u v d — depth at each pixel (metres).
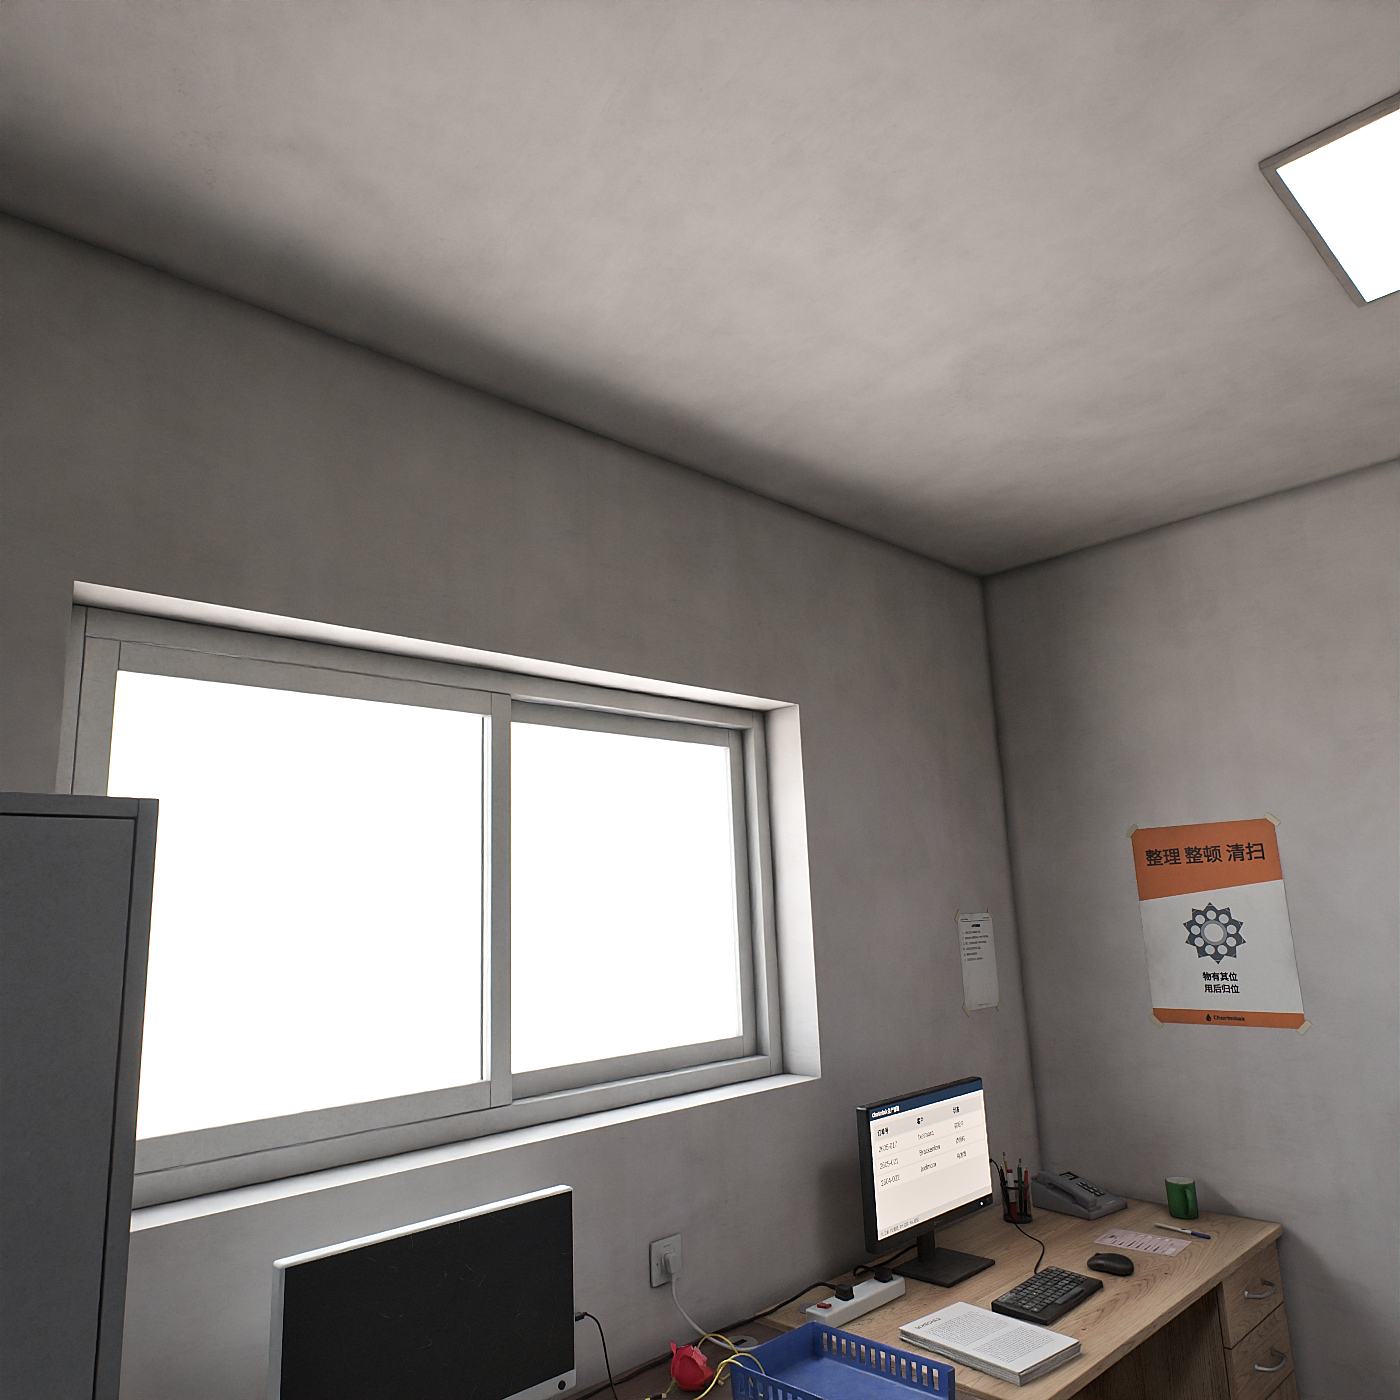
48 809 1.156
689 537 2.685
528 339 2.091
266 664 1.973
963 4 1.350
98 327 1.736
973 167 1.652
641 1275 2.172
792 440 2.591
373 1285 1.586
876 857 3.011
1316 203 1.748
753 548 2.863
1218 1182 2.966
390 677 2.157
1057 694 3.496
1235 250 1.893
